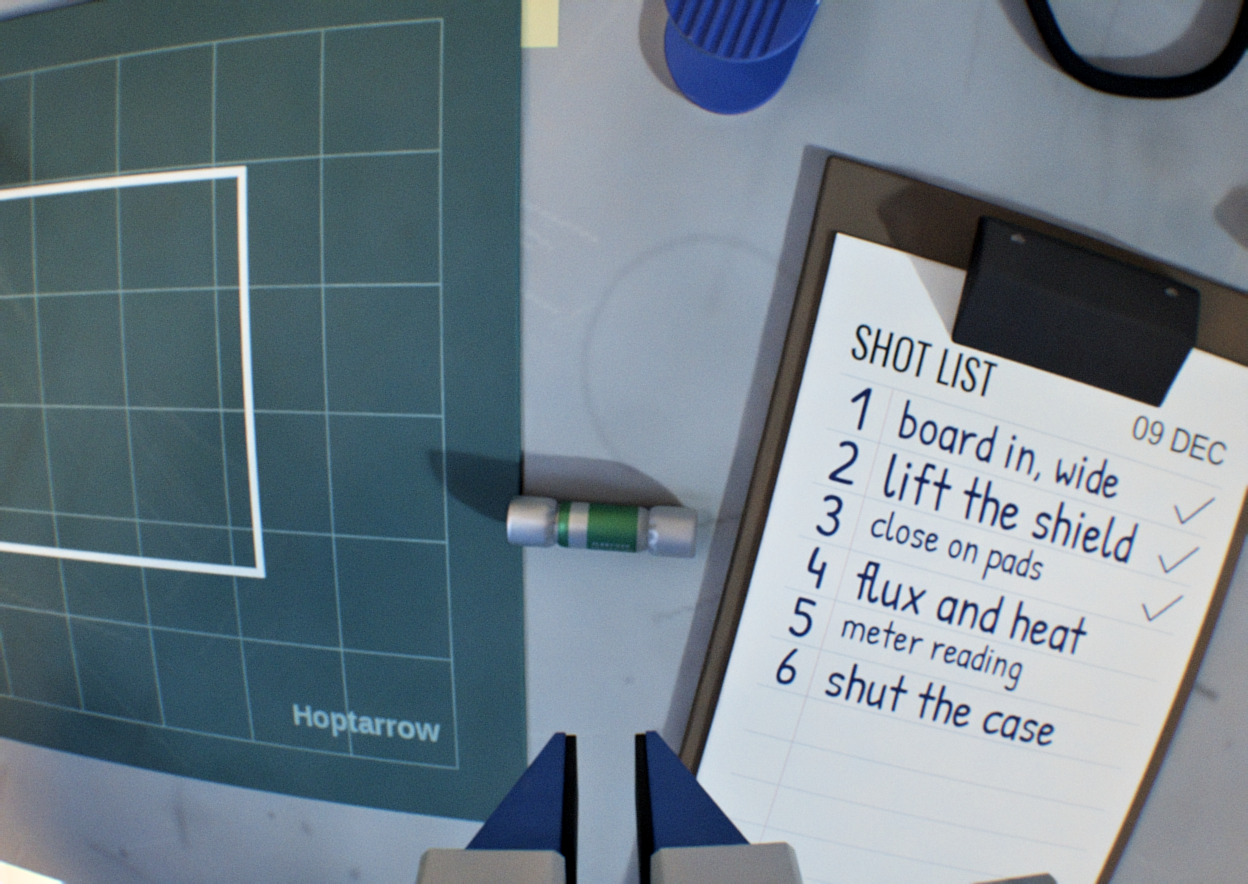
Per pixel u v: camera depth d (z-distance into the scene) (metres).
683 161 0.262
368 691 0.302
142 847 0.333
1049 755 0.277
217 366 0.287
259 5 0.264
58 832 0.338
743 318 0.269
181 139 0.274
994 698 0.276
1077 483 0.261
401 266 0.274
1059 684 0.273
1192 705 0.274
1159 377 0.247
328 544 0.293
